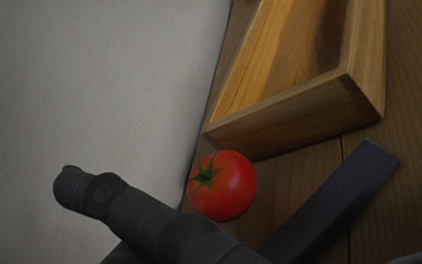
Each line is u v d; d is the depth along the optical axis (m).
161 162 0.458
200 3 0.707
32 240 0.305
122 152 0.423
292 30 0.463
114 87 0.457
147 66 0.518
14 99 0.351
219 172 0.319
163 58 0.551
